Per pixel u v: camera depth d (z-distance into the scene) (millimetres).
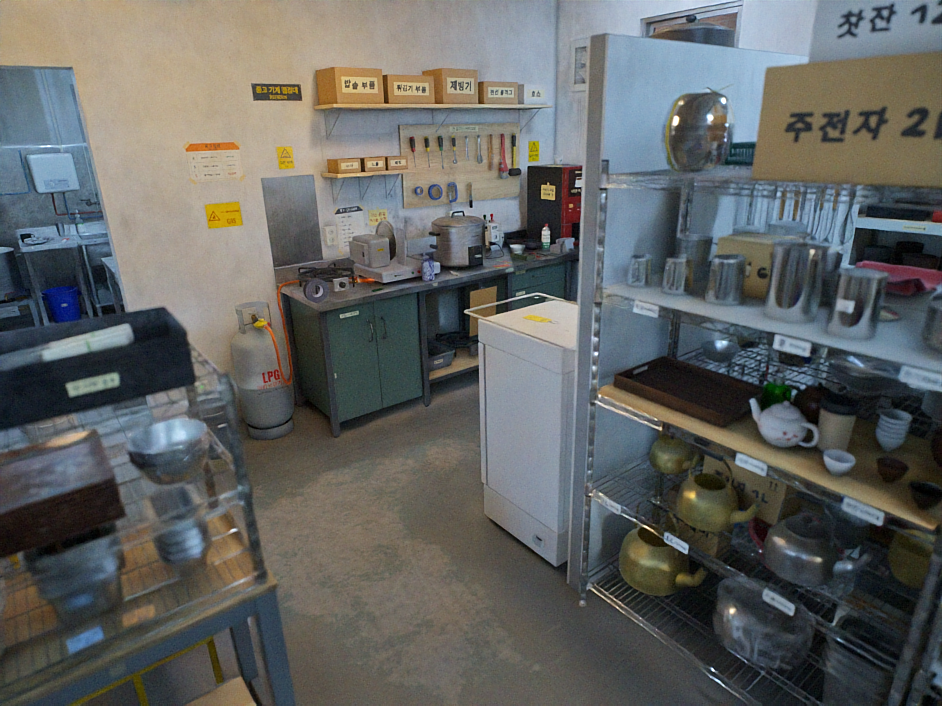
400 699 1944
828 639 1647
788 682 1798
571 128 4775
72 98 5881
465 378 4461
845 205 2934
